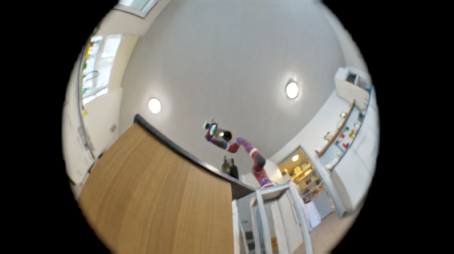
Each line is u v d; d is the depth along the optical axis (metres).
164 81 1.582
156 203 0.222
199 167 0.478
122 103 1.710
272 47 1.239
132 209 0.146
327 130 1.398
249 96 1.764
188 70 1.513
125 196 0.154
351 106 0.687
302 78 1.461
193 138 2.258
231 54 1.378
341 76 0.793
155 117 1.970
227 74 1.567
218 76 1.586
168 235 0.166
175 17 0.902
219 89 1.707
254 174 1.033
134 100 1.716
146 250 0.076
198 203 0.333
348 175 0.388
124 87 1.506
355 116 0.618
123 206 0.128
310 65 1.261
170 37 1.137
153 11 0.594
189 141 2.304
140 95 1.673
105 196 0.094
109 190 0.118
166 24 0.958
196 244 0.191
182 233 0.200
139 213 0.156
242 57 1.399
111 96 1.197
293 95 1.636
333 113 1.328
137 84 1.534
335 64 0.960
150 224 0.156
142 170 0.258
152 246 0.101
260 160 0.943
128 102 1.721
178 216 0.241
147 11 0.491
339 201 0.455
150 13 0.588
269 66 1.443
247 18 0.970
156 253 0.088
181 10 0.824
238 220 1.533
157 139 0.393
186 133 2.189
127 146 0.255
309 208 1.427
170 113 1.933
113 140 1.929
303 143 1.921
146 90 1.634
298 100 1.730
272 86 1.636
